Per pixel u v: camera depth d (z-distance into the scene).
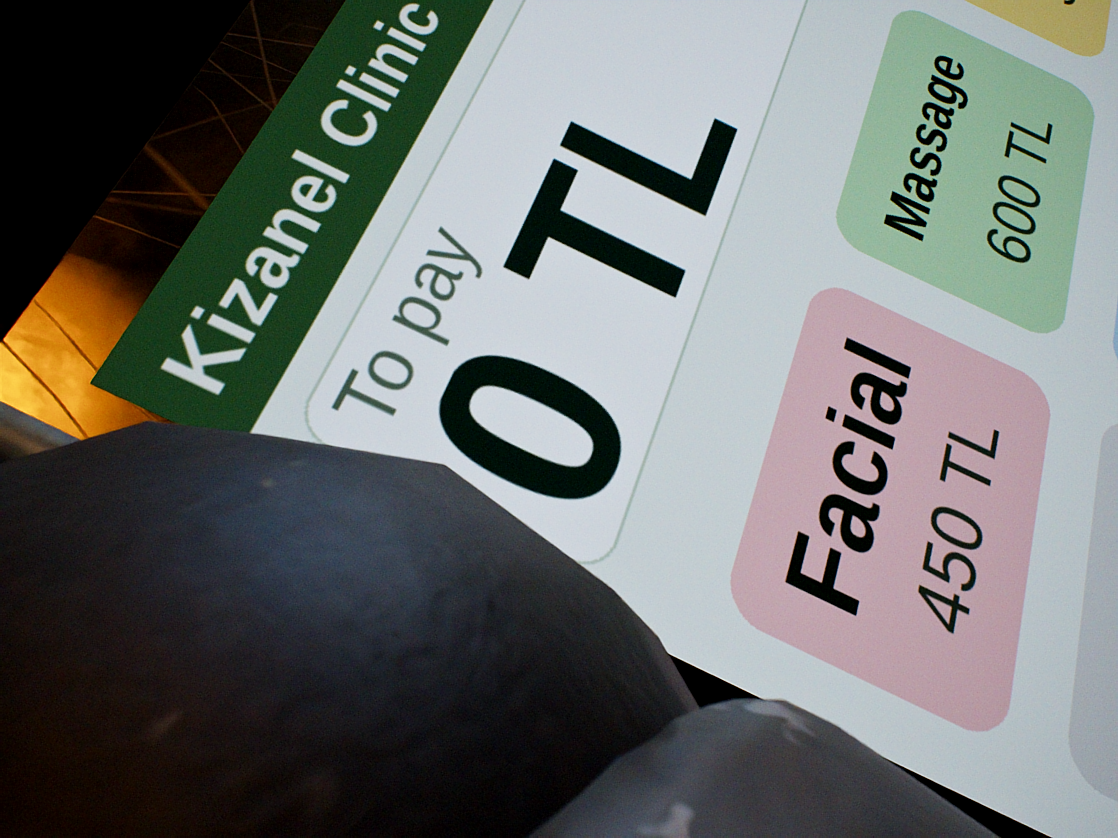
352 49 0.148
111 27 0.435
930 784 0.122
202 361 0.124
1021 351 0.152
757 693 0.122
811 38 0.169
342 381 0.127
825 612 0.127
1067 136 0.171
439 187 0.142
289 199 0.136
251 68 0.143
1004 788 0.124
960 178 0.162
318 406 0.125
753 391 0.139
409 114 0.146
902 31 0.173
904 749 0.123
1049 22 0.182
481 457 0.127
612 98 0.155
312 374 0.126
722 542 0.129
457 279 0.136
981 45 0.176
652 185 0.150
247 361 0.125
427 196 0.141
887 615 0.129
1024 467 0.142
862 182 0.158
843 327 0.146
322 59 0.146
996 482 0.140
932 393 0.144
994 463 0.141
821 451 0.136
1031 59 0.179
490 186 0.144
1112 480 0.144
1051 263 0.159
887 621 0.128
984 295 0.153
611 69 0.158
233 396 0.123
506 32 0.156
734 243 0.149
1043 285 0.157
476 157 0.145
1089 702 0.130
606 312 0.139
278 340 0.127
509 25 0.157
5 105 0.417
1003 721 0.127
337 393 0.126
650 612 0.123
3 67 0.419
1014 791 0.124
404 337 0.131
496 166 0.145
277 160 0.138
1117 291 0.161
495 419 0.129
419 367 0.130
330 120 0.143
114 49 0.445
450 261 0.137
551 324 0.137
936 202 0.159
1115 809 0.125
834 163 0.159
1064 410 0.149
